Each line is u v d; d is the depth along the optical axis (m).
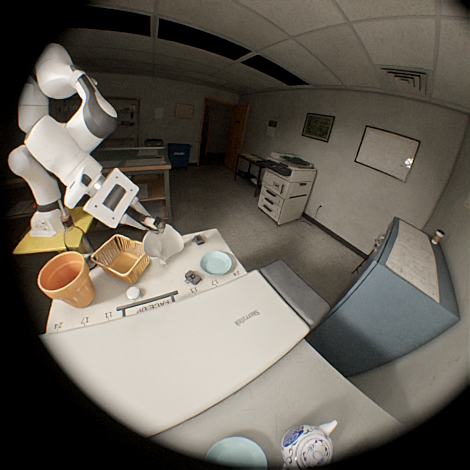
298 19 0.784
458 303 0.304
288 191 2.208
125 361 0.133
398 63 0.877
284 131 3.109
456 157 1.075
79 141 0.190
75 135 0.177
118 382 0.095
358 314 0.578
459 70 0.510
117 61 1.430
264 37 1.131
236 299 0.354
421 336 0.342
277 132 3.267
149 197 1.483
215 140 5.999
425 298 0.362
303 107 2.660
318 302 0.394
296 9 0.675
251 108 3.901
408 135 1.483
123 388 0.091
